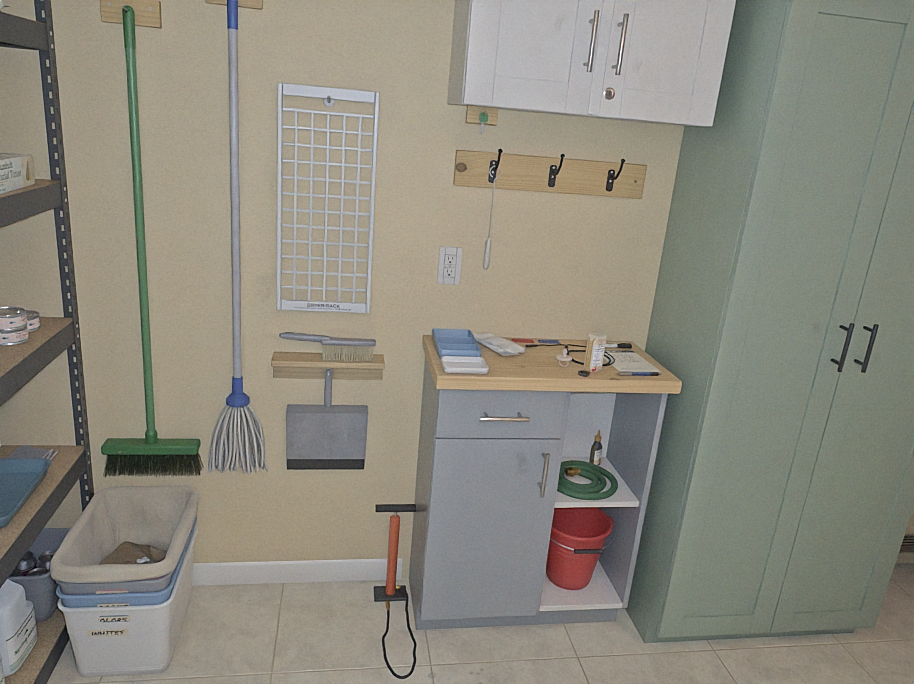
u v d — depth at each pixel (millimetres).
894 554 2151
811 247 1778
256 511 2231
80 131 1804
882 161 1724
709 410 1876
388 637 2125
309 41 1822
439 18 1855
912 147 1725
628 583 2170
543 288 2146
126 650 1866
